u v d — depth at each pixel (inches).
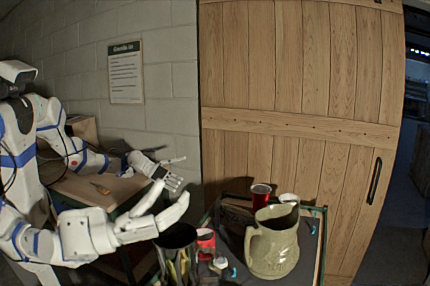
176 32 53.32
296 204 31.59
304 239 36.93
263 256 28.34
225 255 34.64
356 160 45.48
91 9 59.74
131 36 57.93
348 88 41.76
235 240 37.86
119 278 58.62
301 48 42.76
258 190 45.92
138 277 59.76
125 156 46.43
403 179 126.49
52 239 16.42
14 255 18.47
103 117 70.55
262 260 28.50
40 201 28.03
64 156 35.13
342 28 38.16
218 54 49.32
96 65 65.55
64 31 66.56
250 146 53.55
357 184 46.84
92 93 69.39
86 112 73.00
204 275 30.84
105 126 71.36
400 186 118.67
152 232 18.74
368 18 35.18
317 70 43.05
